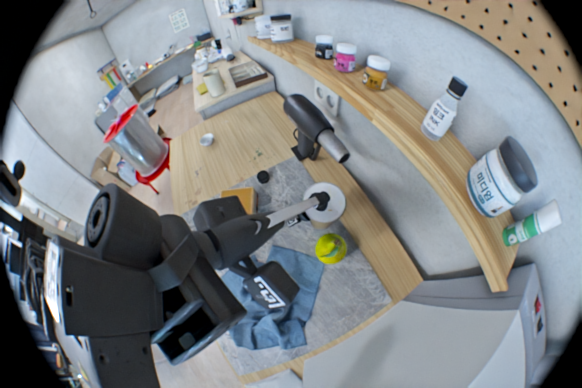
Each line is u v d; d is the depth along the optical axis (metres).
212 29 2.033
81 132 0.766
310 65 0.264
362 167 0.492
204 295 0.077
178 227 0.102
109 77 1.186
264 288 0.155
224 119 0.676
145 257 0.064
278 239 0.435
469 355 0.066
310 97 0.556
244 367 0.275
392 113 0.204
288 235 0.439
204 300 0.074
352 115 0.411
